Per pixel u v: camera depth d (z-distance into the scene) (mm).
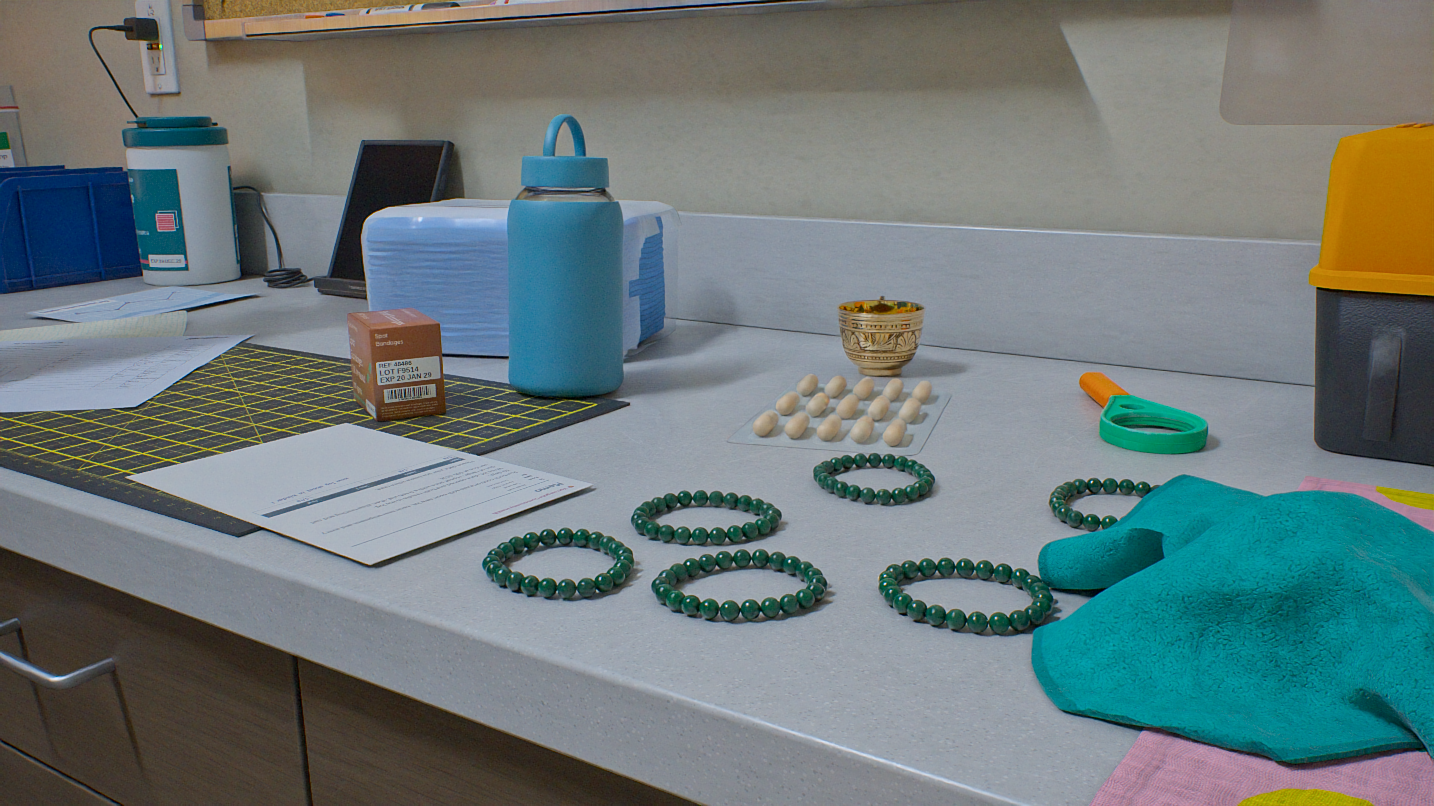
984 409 787
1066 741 377
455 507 595
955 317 976
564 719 441
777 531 565
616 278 820
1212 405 791
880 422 756
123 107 1589
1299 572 393
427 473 651
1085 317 917
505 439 719
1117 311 903
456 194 1286
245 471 658
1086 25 893
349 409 796
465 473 650
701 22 1075
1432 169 619
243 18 1376
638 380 881
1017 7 918
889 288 1003
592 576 513
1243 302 853
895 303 916
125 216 1445
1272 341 847
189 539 563
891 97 990
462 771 519
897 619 467
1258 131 844
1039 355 944
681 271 1118
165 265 1373
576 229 791
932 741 377
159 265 1375
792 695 408
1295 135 831
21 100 1724
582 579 489
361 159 1325
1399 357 646
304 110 1393
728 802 405
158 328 1106
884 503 598
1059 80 912
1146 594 415
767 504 579
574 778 481
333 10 1294
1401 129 642
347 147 1365
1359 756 364
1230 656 403
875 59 991
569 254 793
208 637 610
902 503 603
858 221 1008
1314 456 675
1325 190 828
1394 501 595
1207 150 865
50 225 1372
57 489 640
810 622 465
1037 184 938
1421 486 621
